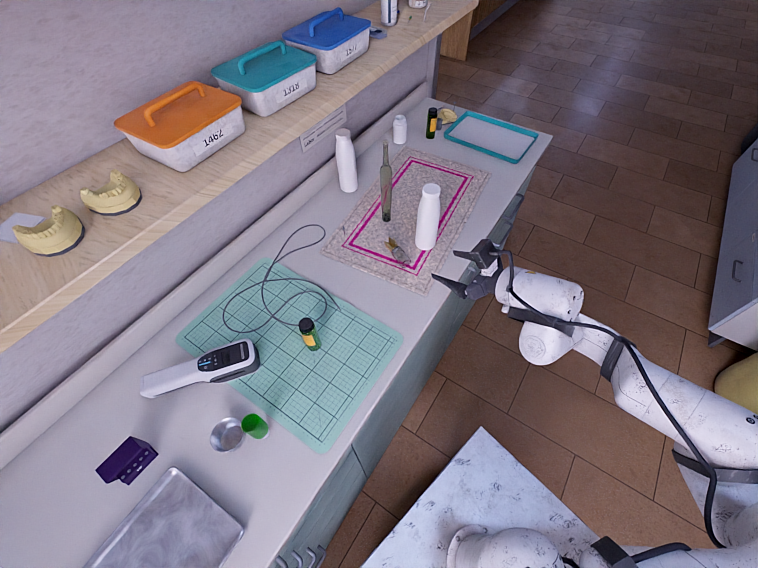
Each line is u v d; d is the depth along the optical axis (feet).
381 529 4.335
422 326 2.669
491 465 2.422
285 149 3.095
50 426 2.292
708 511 1.454
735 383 4.845
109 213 1.615
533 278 2.017
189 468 2.135
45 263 1.468
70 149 1.822
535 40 12.512
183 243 2.649
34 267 1.457
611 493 4.512
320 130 3.350
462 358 5.611
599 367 5.486
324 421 2.272
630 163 8.397
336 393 2.376
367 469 3.912
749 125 9.228
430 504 2.296
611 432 4.935
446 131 4.082
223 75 2.020
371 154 3.935
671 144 8.806
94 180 1.780
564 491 4.534
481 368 5.509
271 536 1.933
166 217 1.625
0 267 1.460
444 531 2.212
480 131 4.133
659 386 1.616
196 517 1.979
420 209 2.749
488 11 12.741
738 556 1.211
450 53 11.761
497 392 5.287
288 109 2.145
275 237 3.228
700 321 5.920
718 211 7.416
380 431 3.455
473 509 2.276
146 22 1.851
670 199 7.653
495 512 2.265
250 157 1.877
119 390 2.423
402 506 4.470
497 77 10.978
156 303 2.686
